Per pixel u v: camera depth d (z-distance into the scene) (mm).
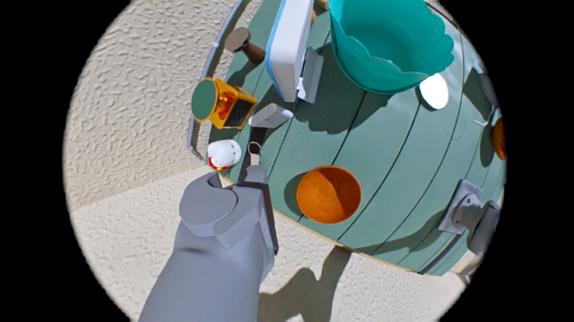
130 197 178
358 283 213
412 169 197
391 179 218
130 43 73
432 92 140
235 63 285
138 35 76
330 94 230
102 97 76
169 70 183
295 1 62
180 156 325
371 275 239
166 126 246
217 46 232
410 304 126
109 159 127
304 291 182
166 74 182
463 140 127
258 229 86
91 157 83
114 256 67
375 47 169
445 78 120
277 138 288
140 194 204
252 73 275
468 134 117
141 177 220
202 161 423
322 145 257
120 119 131
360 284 210
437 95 136
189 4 110
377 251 253
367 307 148
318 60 207
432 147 171
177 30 138
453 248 147
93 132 78
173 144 287
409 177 202
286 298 161
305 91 216
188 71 226
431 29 58
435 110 152
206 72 256
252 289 51
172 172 316
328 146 254
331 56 210
